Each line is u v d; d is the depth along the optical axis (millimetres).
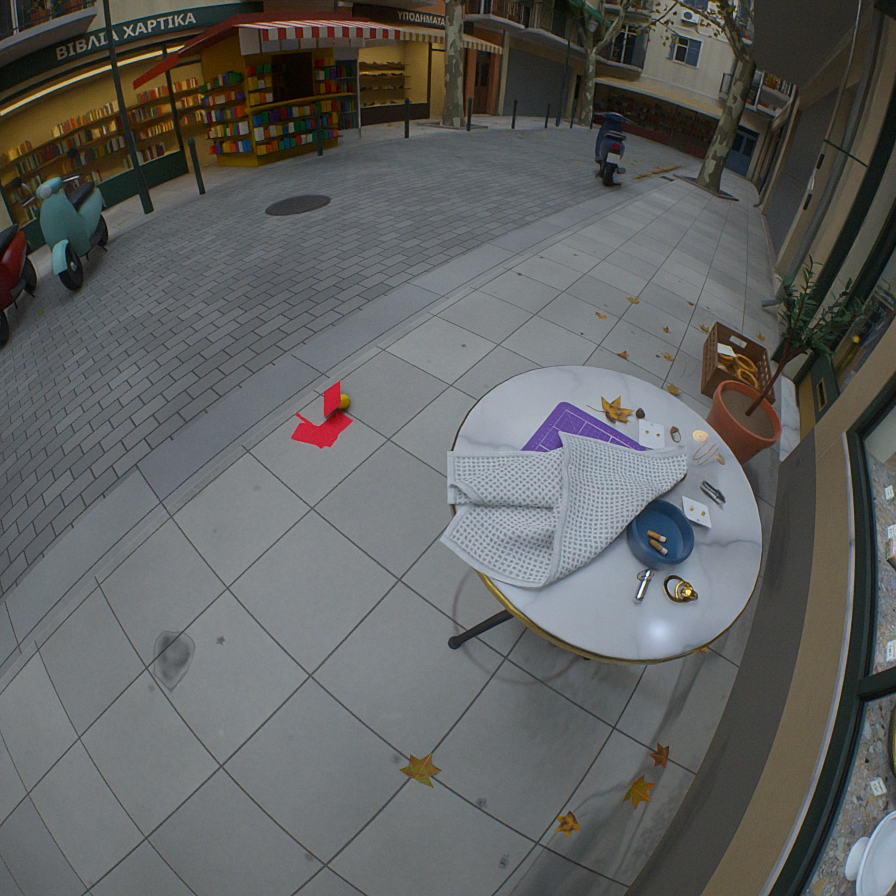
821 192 2235
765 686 809
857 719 423
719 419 1351
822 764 424
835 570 776
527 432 634
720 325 1958
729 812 571
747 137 10413
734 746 754
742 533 527
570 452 568
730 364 2004
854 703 451
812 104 2885
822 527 951
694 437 598
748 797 555
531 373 722
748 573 485
